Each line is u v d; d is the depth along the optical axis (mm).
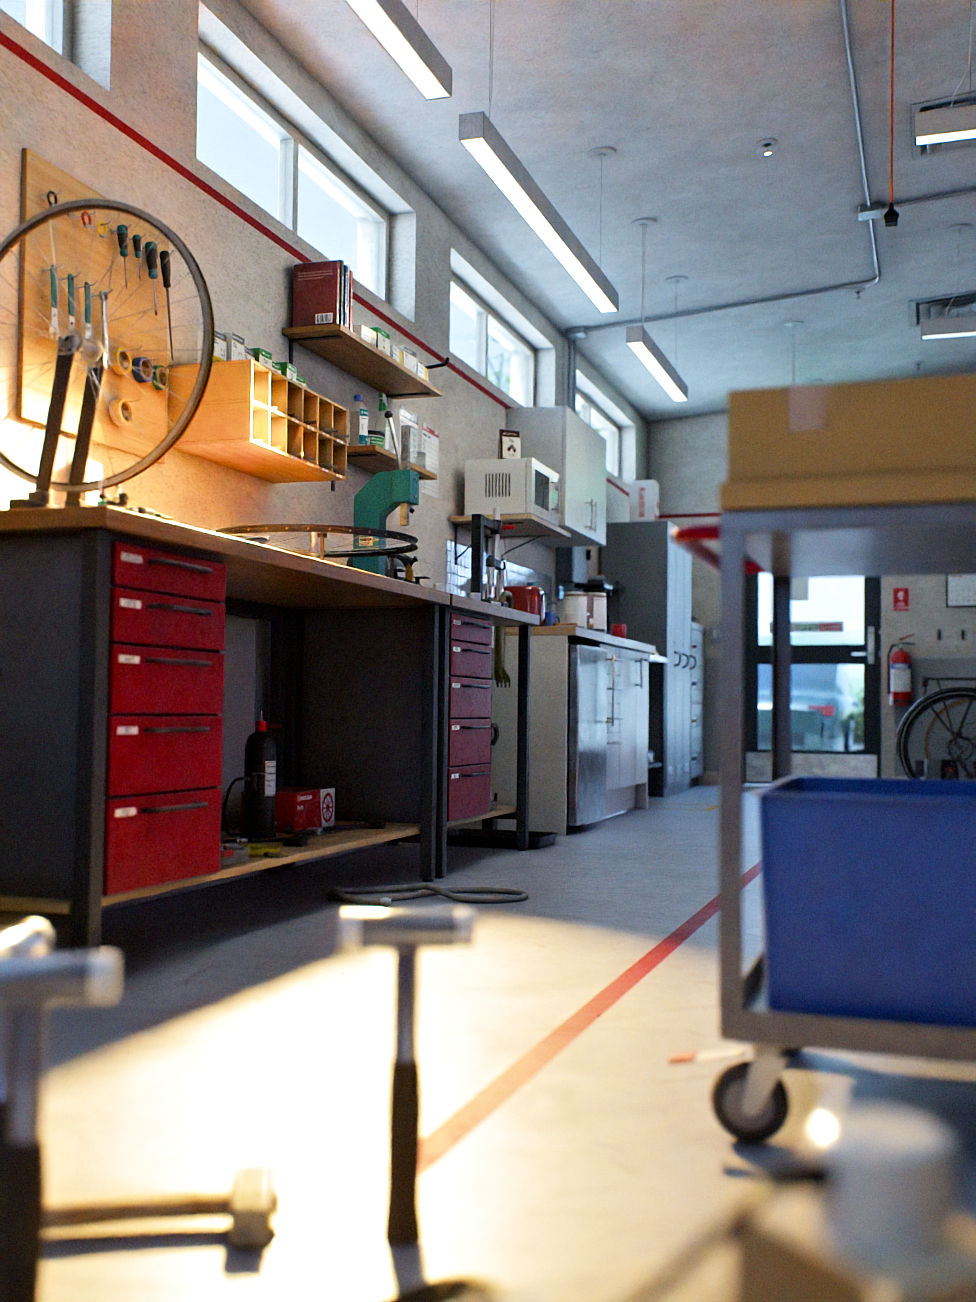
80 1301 1248
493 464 6229
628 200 6183
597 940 3221
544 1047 2190
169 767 2812
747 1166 1633
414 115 5224
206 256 4164
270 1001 2512
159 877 2775
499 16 4565
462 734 4552
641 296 7535
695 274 7237
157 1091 1921
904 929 1673
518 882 4292
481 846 5387
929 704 8074
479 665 4725
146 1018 2368
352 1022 2350
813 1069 2081
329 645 4570
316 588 3810
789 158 5855
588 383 8824
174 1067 2048
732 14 4657
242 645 4364
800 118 5481
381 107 5143
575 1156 1659
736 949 1689
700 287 7453
